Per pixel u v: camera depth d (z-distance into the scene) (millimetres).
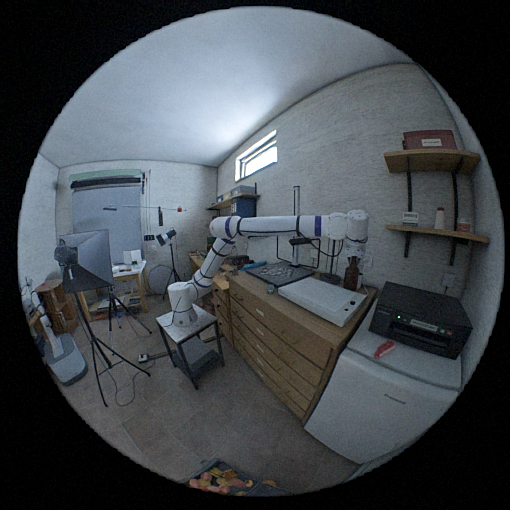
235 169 2182
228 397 812
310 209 1185
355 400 323
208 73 655
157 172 2128
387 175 661
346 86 645
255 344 908
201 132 1531
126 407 473
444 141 231
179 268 2678
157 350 1163
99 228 1578
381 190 713
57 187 927
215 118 1289
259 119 1361
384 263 758
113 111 664
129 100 644
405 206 612
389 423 187
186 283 966
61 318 691
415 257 596
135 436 280
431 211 490
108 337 1102
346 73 565
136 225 1978
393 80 351
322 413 436
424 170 458
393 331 393
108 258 876
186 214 2614
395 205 661
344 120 775
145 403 585
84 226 1395
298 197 1123
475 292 214
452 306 279
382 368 296
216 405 732
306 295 696
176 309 868
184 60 461
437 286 483
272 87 869
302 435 505
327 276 946
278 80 781
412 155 387
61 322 672
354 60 404
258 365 929
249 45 423
